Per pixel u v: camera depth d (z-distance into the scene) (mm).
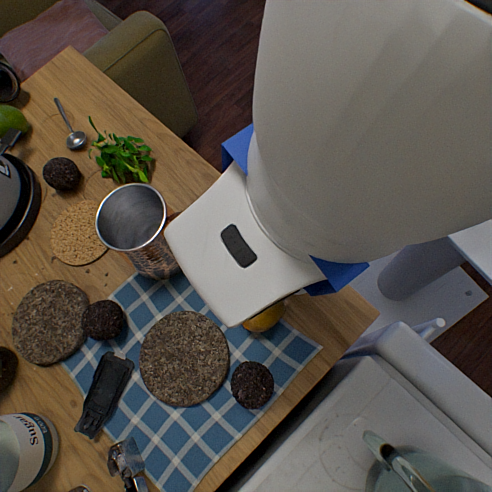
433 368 404
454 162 56
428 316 1193
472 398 389
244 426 388
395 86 50
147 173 513
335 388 410
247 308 168
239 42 1716
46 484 398
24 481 353
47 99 589
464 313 1180
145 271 417
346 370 446
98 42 992
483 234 525
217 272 170
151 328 424
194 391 395
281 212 135
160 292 451
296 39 62
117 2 1937
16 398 435
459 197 65
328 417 399
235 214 168
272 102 82
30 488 399
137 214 447
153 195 398
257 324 382
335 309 417
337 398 404
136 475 389
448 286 1214
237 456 381
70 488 394
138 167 458
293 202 107
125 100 563
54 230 497
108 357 427
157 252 383
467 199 65
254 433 386
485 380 1119
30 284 482
